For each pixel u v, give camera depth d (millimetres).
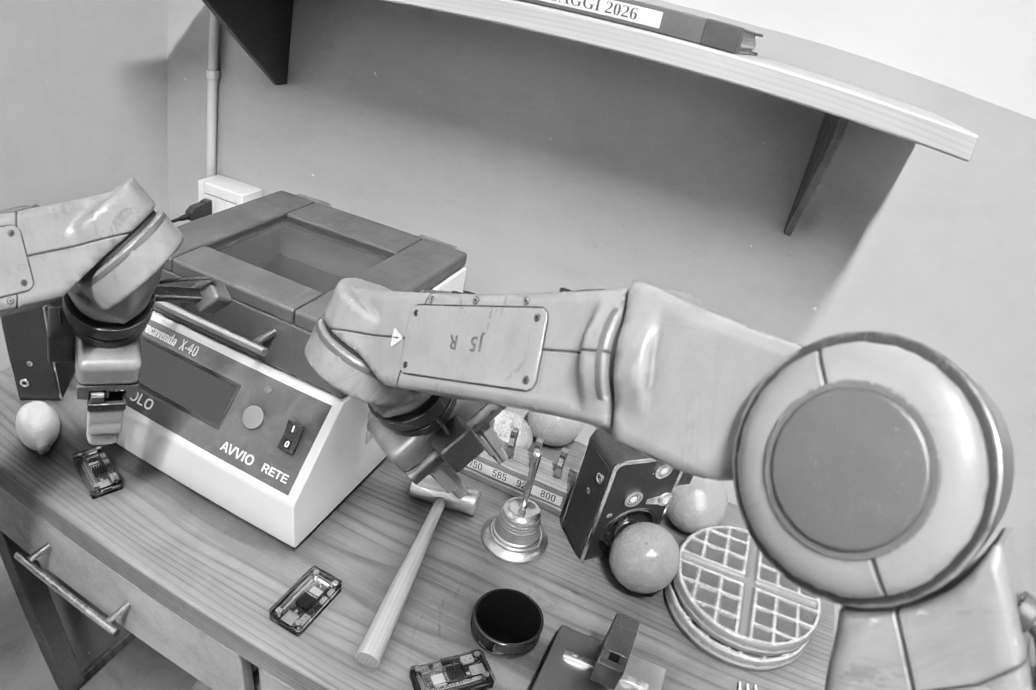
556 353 317
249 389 670
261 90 915
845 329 742
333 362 431
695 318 267
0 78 716
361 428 711
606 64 727
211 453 652
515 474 792
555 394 312
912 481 185
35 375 741
